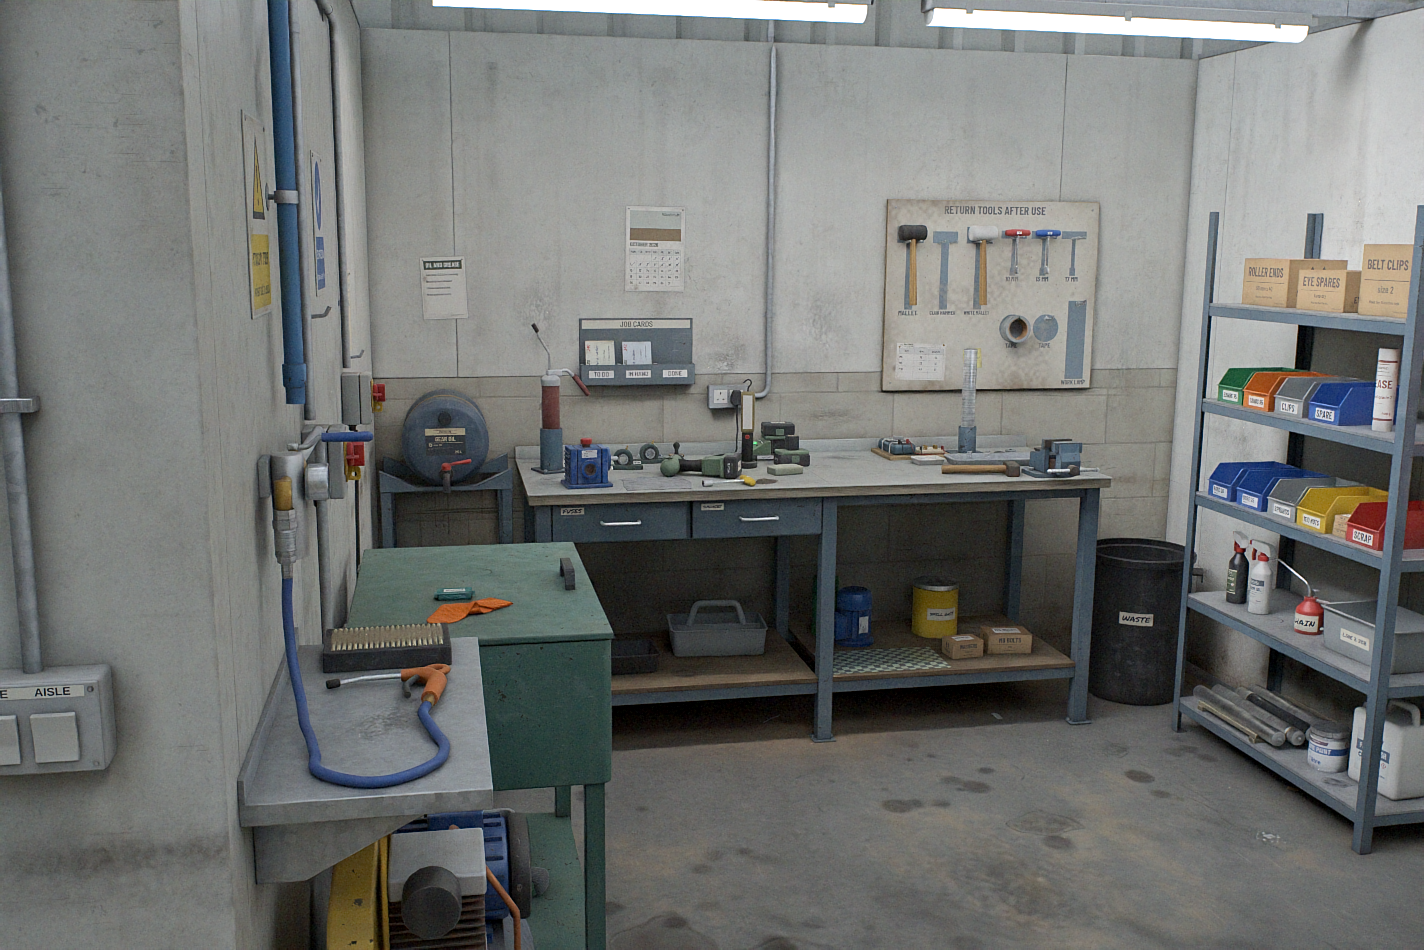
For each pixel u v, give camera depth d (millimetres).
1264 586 4292
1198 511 5183
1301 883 3539
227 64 1585
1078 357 5190
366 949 1716
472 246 4683
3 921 1413
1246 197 4812
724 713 4796
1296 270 4097
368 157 4562
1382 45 4089
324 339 2814
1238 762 4369
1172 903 3430
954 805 4025
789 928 3297
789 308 4947
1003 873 3591
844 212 4923
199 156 1382
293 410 2193
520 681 2566
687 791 4116
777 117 4812
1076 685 4693
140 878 1434
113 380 1338
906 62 4868
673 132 4749
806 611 5177
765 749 4461
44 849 1408
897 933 3275
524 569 3069
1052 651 4804
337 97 3145
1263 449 4757
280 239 1902
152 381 1345
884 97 4875
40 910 1419
